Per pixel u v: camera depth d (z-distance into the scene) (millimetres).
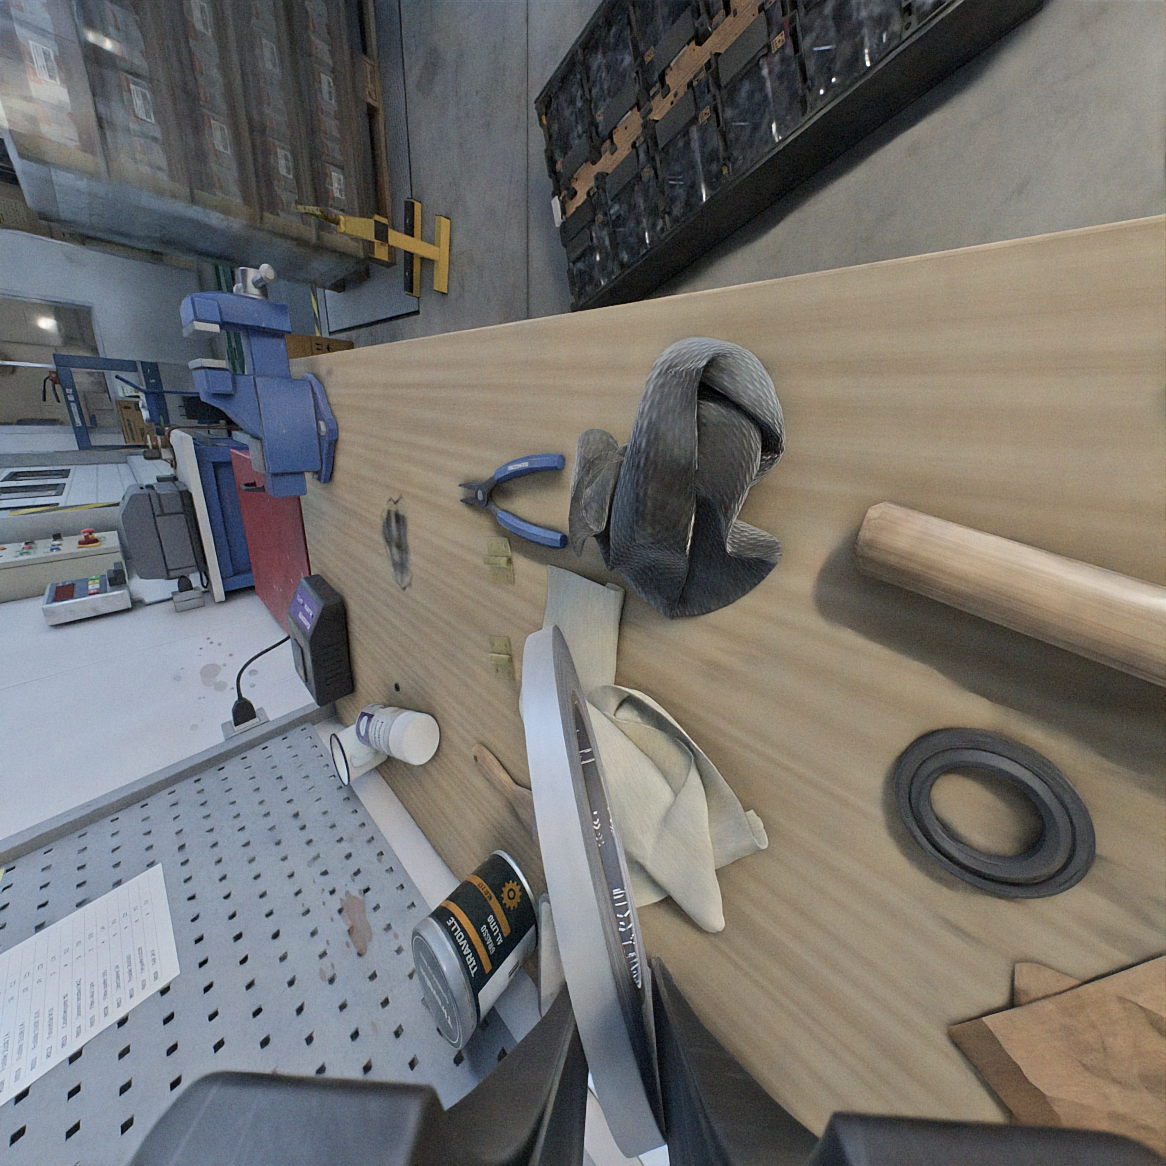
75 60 1283
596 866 99
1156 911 173
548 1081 65
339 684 857
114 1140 417
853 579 226
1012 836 200
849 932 262
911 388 197
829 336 215
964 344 182
